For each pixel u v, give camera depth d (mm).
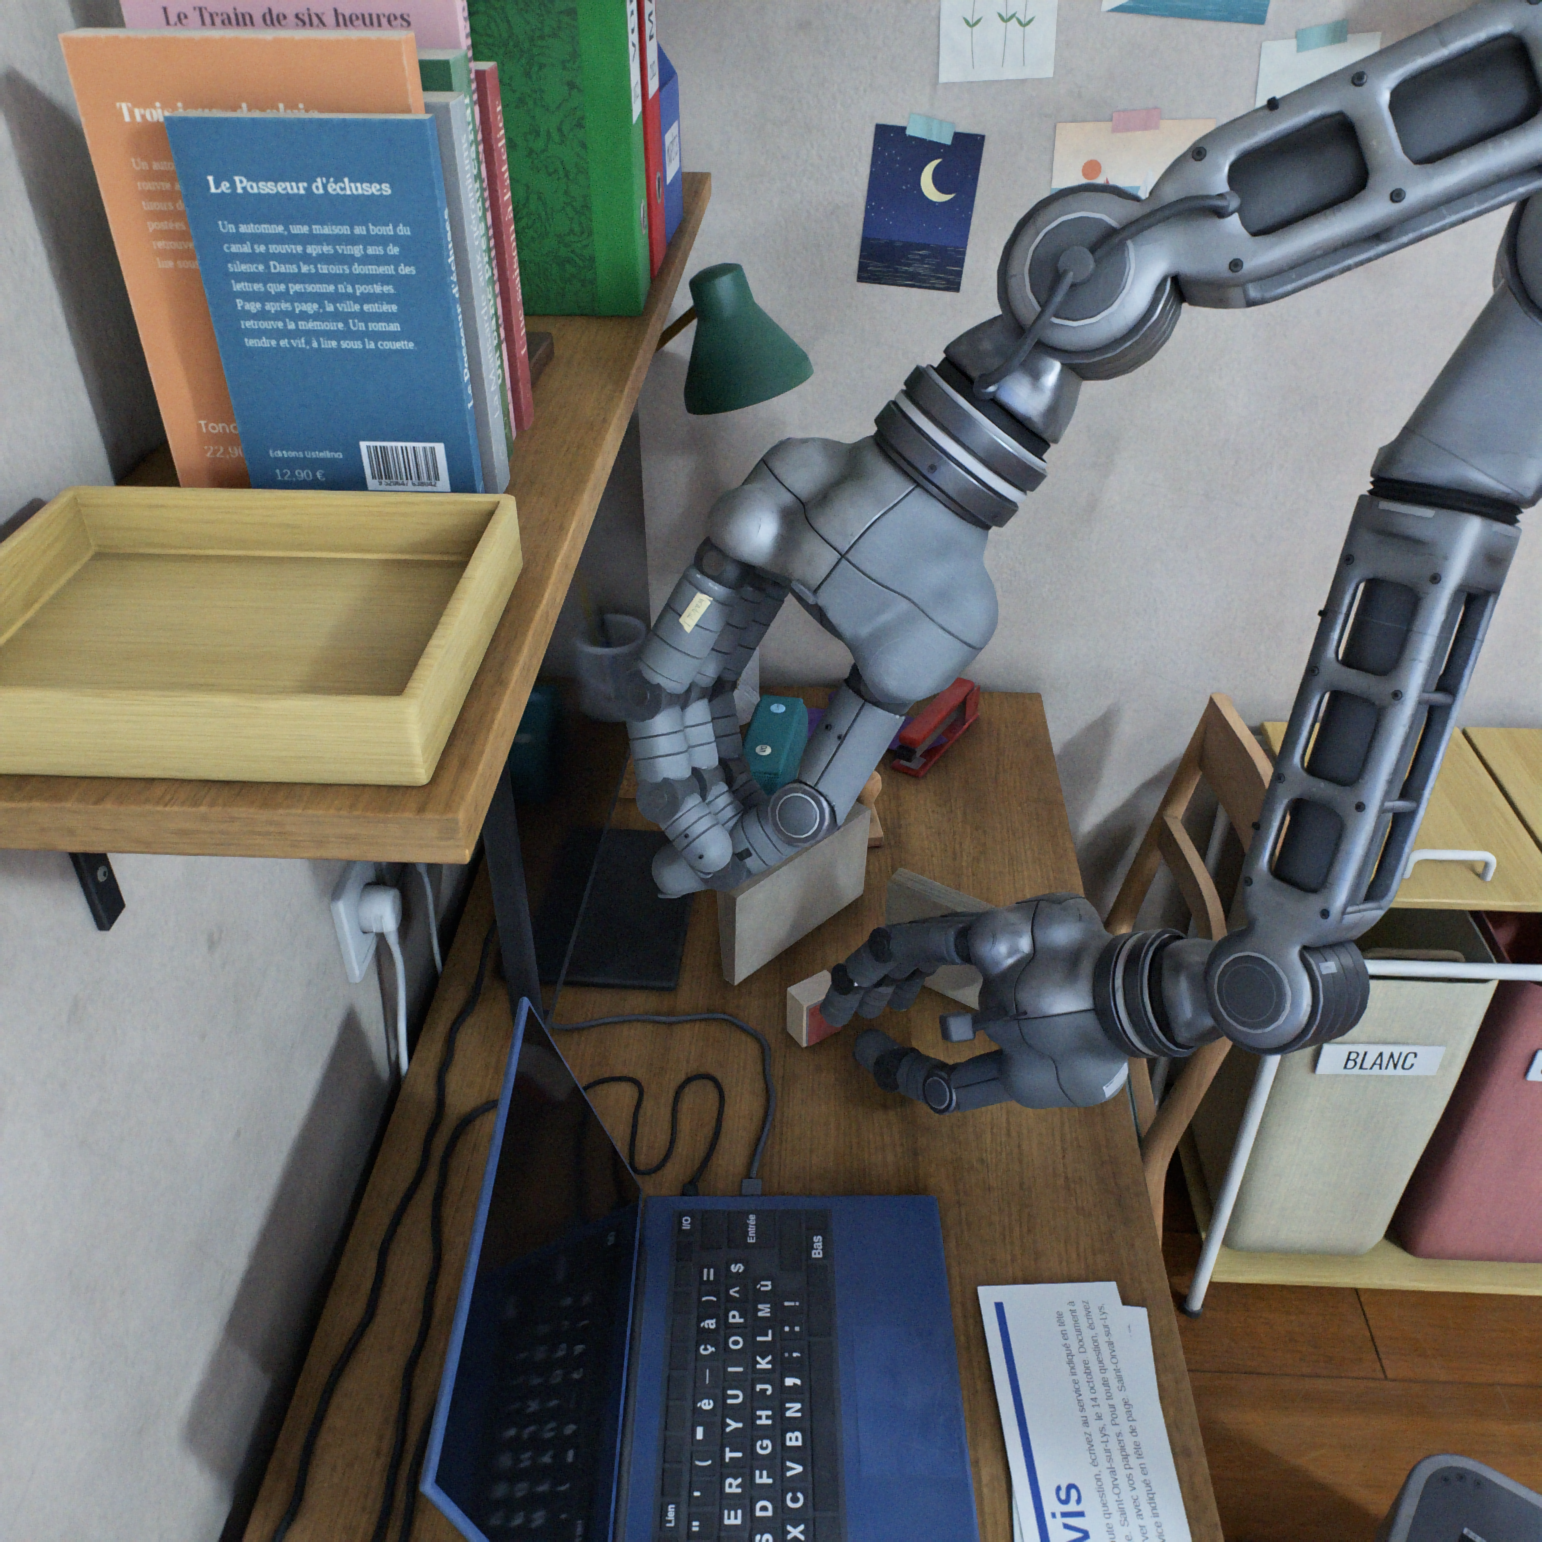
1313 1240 1703
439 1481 635
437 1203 1010
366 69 538
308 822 459
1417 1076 1515
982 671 1618
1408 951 1415
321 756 462
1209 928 1420
